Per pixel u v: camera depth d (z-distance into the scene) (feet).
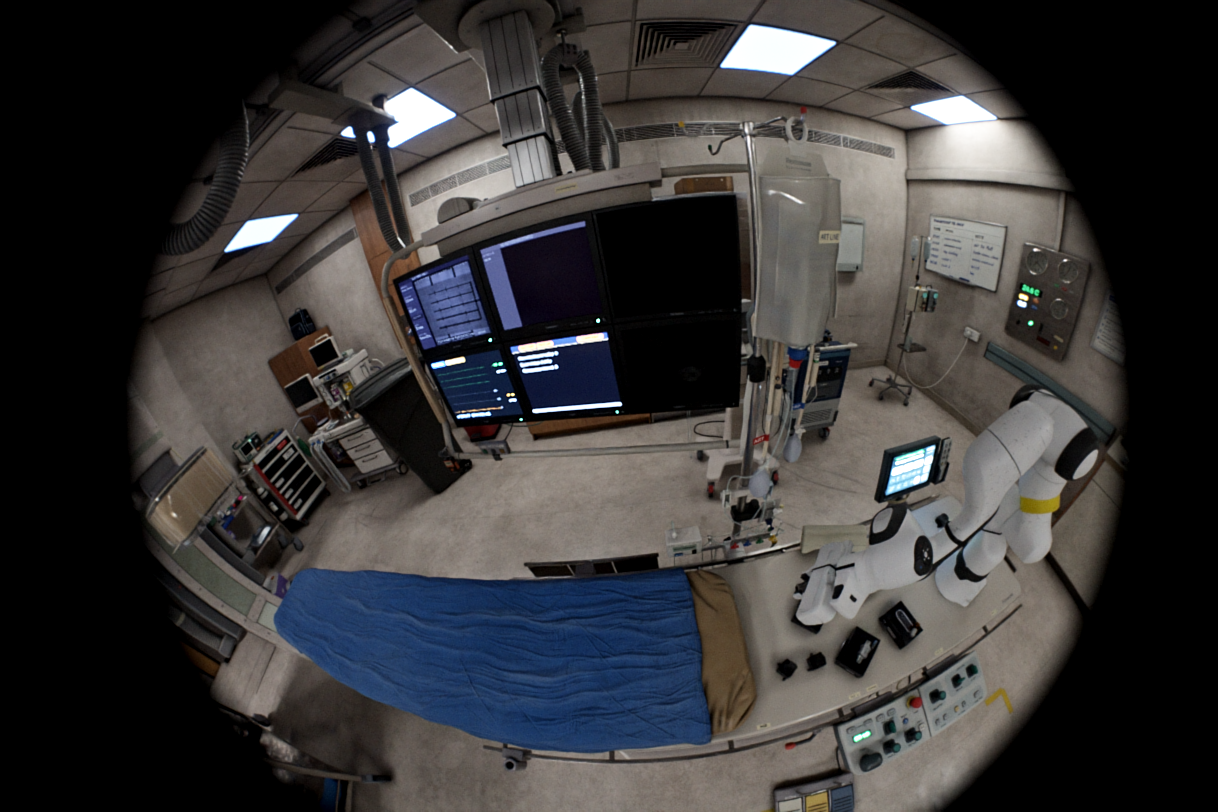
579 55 2.041
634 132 5.970
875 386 9.086
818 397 6.676
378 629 2.114
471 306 3.221
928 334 7.411
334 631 1.997
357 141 2.296
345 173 4.139
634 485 7.405
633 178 2.348
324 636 1.918
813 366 1.859
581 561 3.240
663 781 2.331
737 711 1.470
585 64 2.148
